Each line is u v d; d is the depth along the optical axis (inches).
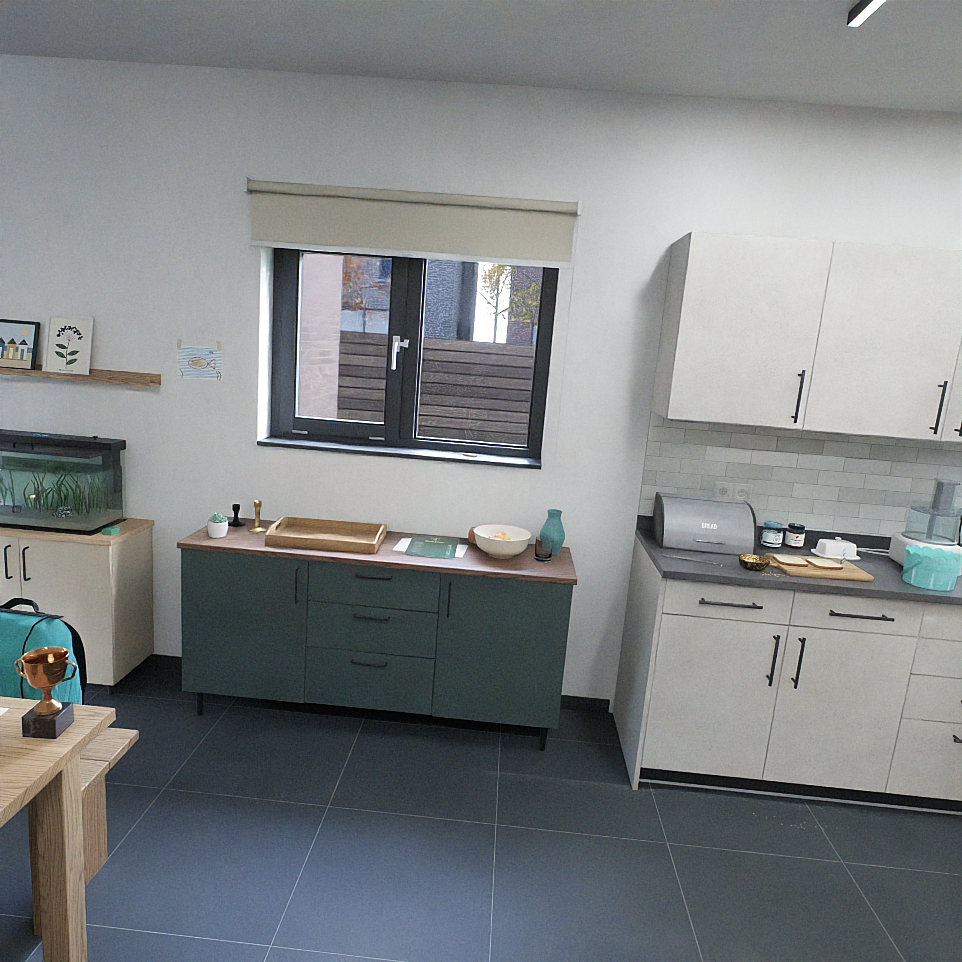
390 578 111.43
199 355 125.21
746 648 104.89
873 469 121.77
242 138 117.85
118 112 118.25
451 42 99.21
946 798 107.53
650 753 109.08
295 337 129.74
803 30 87.61
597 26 90.85
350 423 132.10
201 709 121.70
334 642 115.25
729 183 114.61
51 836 65.48
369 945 78.69
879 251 102.38
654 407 119.17
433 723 125.09
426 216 117.75
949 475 121.19
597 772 114.33
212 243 121.44
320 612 114.39
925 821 108.29
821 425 107.61
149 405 127.63
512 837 97.71
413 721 125.24
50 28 105.29
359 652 115.32
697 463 123.43
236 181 119.23
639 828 101.60
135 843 91.18
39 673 60.69
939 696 104.50
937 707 104.84
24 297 125.23
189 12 96.10
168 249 122.09
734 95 110.74
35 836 74.29
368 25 95.81
